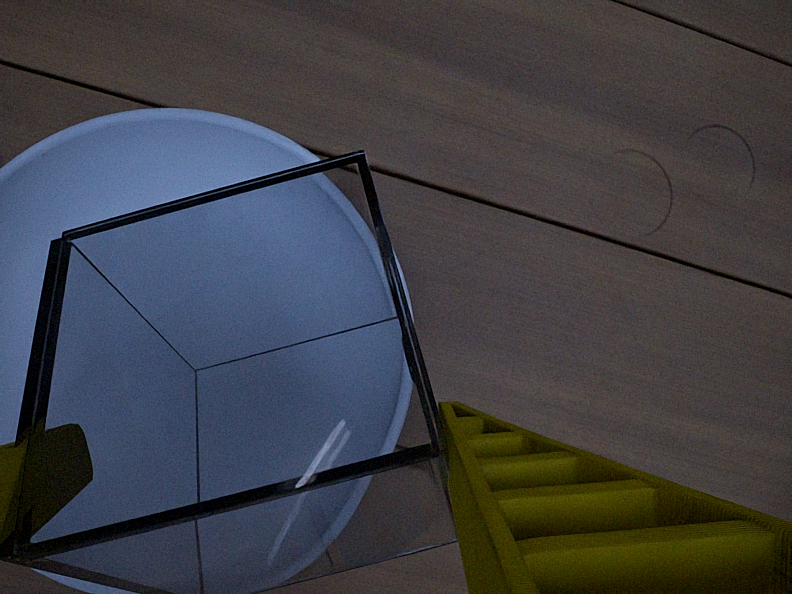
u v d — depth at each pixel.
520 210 0.377
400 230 0.366
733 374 0.388
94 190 0.315
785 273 0.397
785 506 0.388
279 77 0.362
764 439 0.389
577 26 0.388
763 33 0.406
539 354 0.372
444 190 0.376
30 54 0.344
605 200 0.384
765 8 0.407
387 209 0.366
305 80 0.364
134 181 0.321
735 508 0.053
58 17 0.348
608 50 0.390
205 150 0.315
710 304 0.389
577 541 0.050
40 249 0.313
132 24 0.353
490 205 0.382
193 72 0.356
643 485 0.063
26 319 0.315
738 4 0.405
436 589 0.356
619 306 0.381
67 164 0.297
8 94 0.342
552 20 0.386
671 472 0.379
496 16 0.382
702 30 0.402
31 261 0.312
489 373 0.368
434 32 0.376
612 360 0.378
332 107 0.365
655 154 0.390
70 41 0.348
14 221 0.298
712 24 0.401
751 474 0.386
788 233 0.399
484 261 0.371
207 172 0.325
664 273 0.386
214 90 0.357
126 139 0.300
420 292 0.365
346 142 0.365
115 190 0.320
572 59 0.386
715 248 0.392
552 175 0.380
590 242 0.381
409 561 0.355
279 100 0.361
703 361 0.386
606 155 0.386
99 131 0.285
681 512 0.059
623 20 0.393
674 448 0.380
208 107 0.356
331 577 0.349
